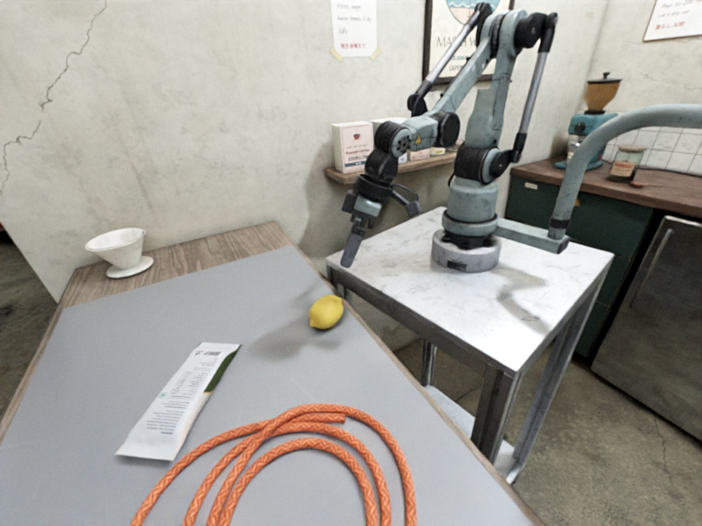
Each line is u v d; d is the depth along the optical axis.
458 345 0.484
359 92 1.003
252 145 0.912
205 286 0.703
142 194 0.830
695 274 1.055
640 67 1.351
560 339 0.779
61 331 0.593
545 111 1.488
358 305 1.419
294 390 0.449
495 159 0.539
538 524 0.304
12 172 0.692
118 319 0.616
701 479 1.108
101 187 0.781
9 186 0.699
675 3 1.207
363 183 0.429
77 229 0.793
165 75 0.750
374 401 0.427
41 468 0.373
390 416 0.407
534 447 1.233
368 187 0.426
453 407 1.132
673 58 1.258
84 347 0.551
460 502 0.320
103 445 0.394
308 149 0.999
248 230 0.978
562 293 0.552
